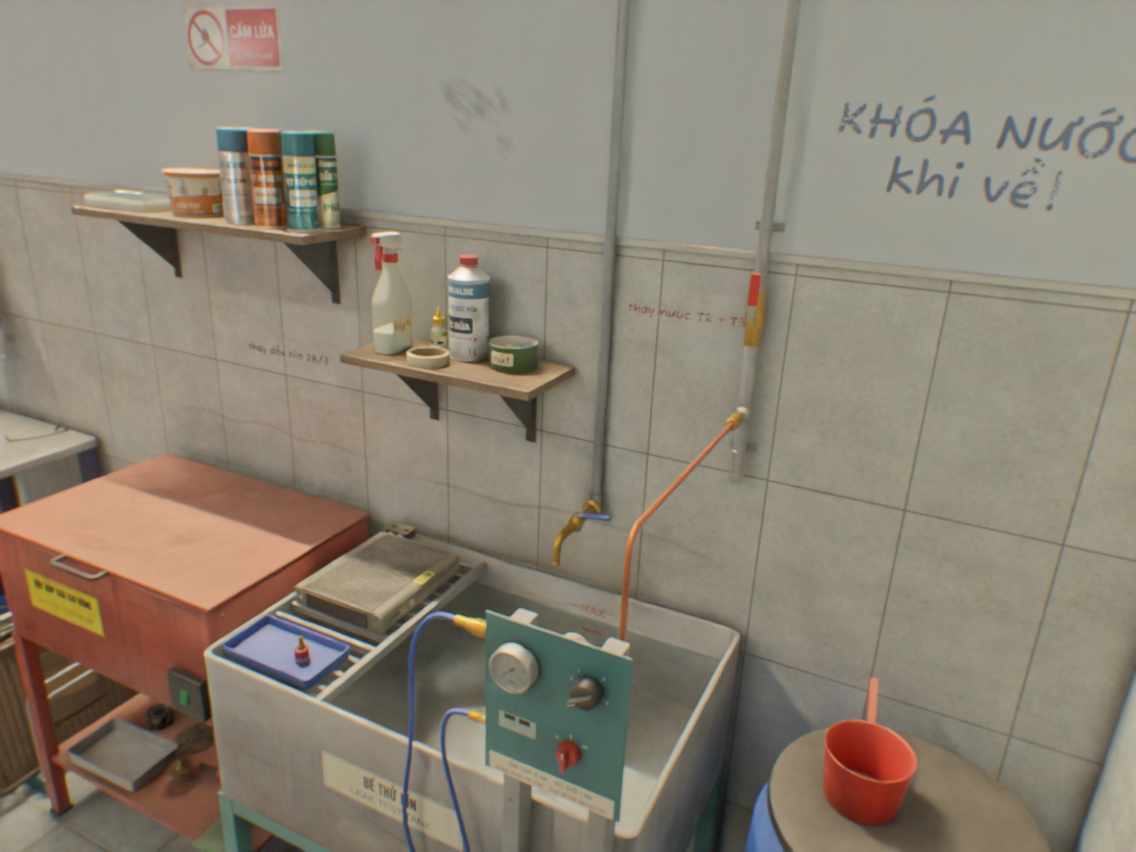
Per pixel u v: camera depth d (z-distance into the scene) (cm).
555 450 179.0
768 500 159.6
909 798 135.5
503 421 183.1
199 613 165.9
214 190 188.0
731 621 171.4
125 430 248.2
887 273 137.4
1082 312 126.8
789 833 128.1
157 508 203.6
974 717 153.6
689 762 144.4
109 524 194.9
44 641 198.9
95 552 182.6
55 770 219.8
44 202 233.7
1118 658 139.1
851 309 142.1
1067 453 133.5
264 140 168.5
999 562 143.3
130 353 236.2
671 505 169.8
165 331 226.4
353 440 206.0
